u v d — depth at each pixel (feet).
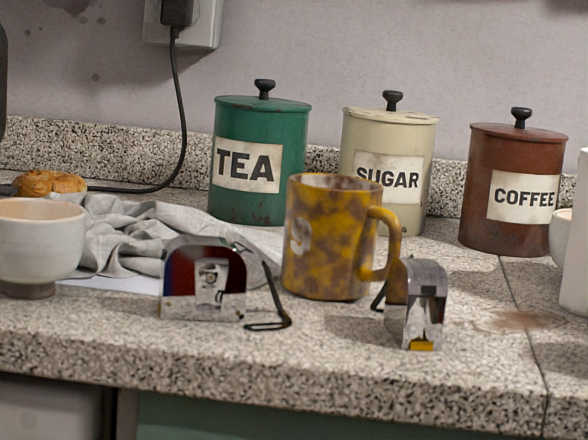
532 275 3.535
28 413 2.644
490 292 3.270
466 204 3.857
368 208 2.965
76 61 4.439
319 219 2.943
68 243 2.706
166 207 3.424
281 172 3.852
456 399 2.462
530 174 3.705
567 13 4.211
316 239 2.957
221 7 4.280
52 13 4.405
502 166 3.717
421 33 4.284
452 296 3.184
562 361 2.667
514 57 4.269
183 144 4.224
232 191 3.860
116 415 2.921
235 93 4.405
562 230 3.358
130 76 4.431
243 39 4.356
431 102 4.338
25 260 2.658
